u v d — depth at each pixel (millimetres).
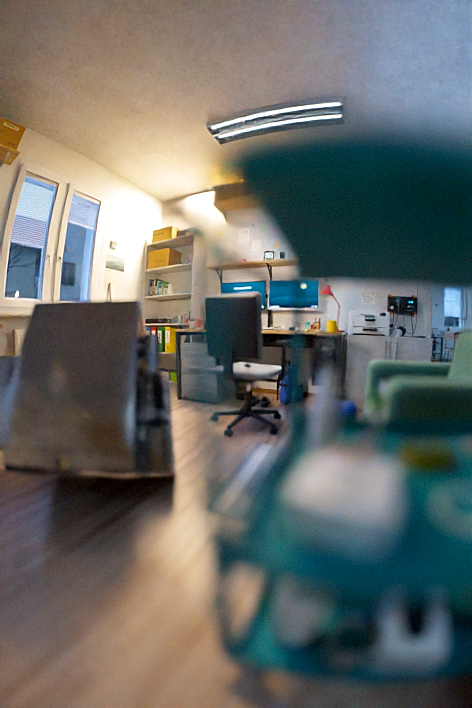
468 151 96
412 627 208
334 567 190
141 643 294
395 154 116
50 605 306
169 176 2542
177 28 649
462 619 195
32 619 233
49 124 1192
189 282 3105
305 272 462
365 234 250
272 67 1047
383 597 136
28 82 646
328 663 178
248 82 1206
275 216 225
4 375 1025
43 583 366
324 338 445
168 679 210
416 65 745
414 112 1219
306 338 2652
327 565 194
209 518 192
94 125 1420
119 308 961
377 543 193
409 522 237
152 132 1710
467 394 588
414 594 126
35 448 616
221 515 198
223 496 202
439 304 5756
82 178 1894
